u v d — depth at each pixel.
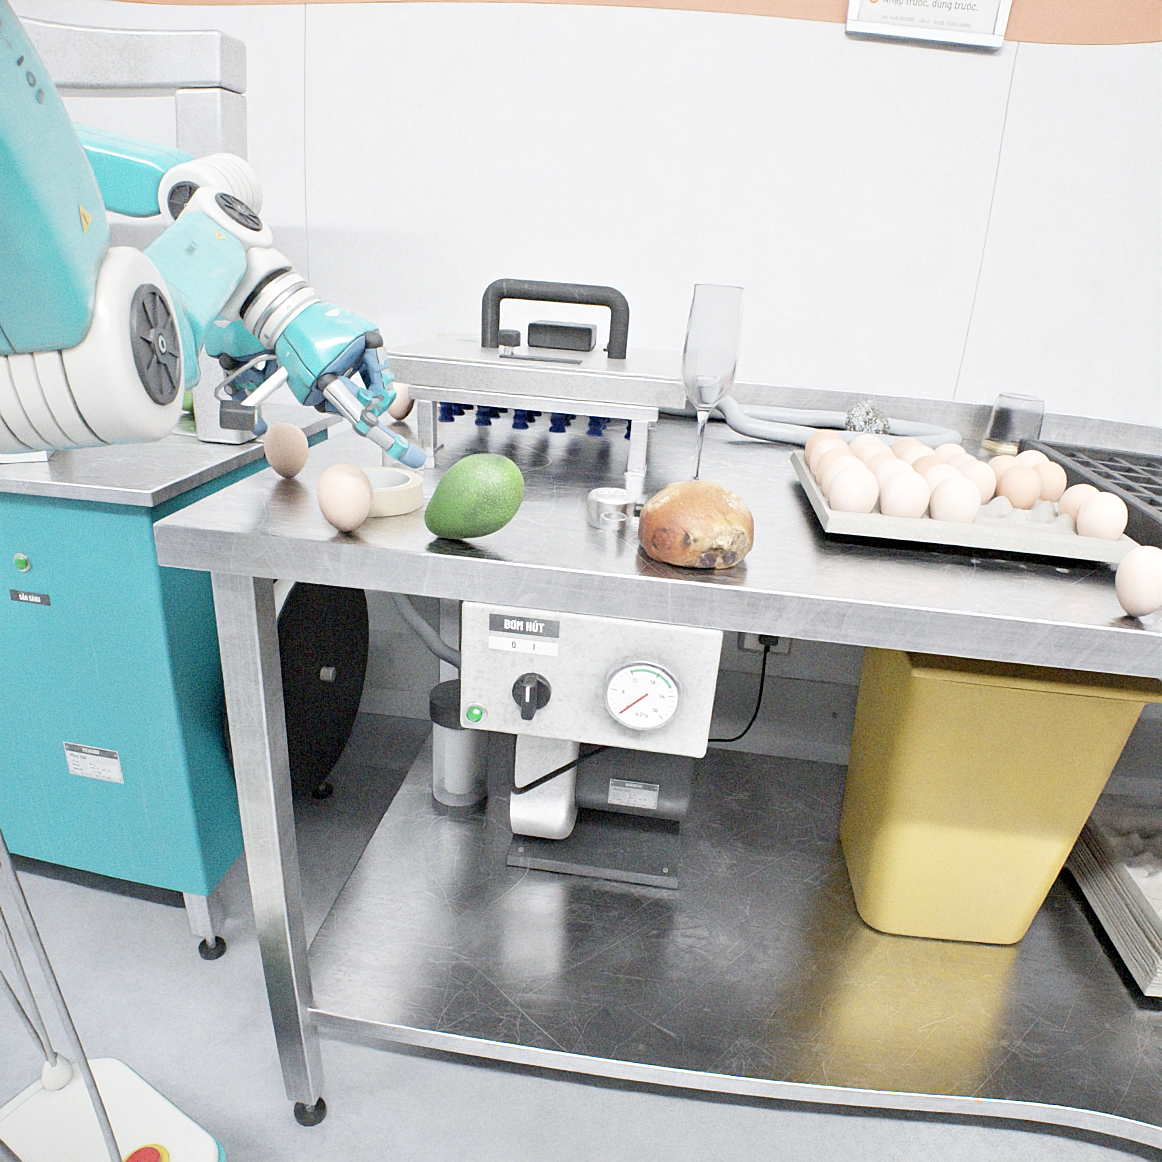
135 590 1.005
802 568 0.689
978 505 0.758
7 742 1.133
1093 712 0.949
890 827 1.073
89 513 0.972
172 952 1.279
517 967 1.049
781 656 1.603
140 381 0.363
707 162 1.295
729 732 1.682
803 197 1.297
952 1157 1.033
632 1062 0.929
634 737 0.700
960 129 1.226
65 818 1.173
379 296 1.440
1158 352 1.306
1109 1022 0.994
